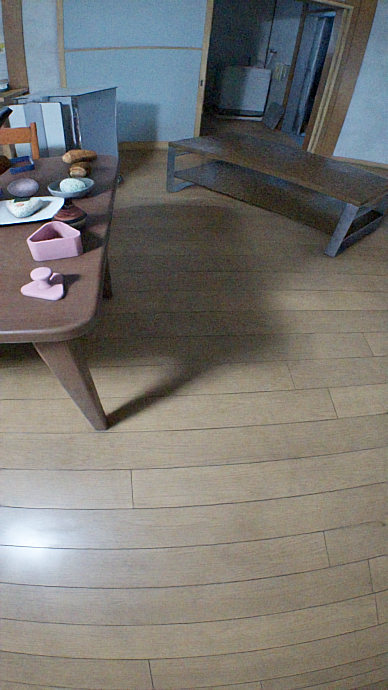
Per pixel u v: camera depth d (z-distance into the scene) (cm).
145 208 209.8
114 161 95.2
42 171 90.1
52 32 162.9
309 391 130.2
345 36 168.6
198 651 67.9
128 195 221.5
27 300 55.1
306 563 88.6
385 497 103.0
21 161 96.2
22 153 174.7
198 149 183.2
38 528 92.6
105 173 88.6
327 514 99.6
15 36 159.1
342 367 138.0
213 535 94.9
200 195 225.2
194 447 114.2
